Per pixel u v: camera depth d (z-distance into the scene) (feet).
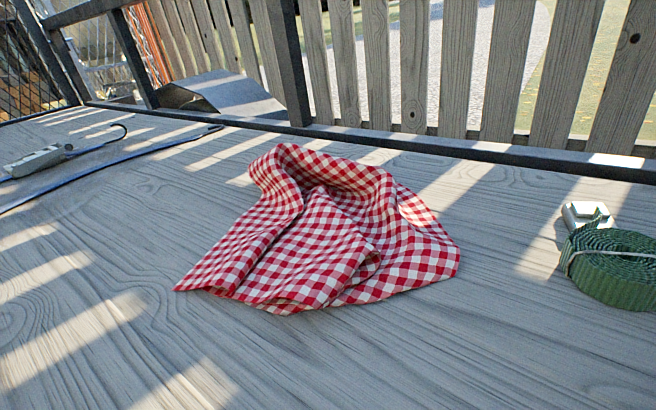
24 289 1.066
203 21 4.808
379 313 0.795
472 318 0.741
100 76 8.204
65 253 1.238
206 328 0.832
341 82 3.837
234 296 0.878
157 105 3.226
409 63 3.230
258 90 3.022
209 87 2.868
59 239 1.338
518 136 2.999
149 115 3.163
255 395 0.666
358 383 0.657
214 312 0.875
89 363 0.779
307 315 0.822
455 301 0.788
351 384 0.657
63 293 1.019
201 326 0.840
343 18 3.426
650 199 1.003
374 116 3.787
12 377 0.777
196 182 1.625
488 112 3.002
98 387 0.721
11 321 0.944
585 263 0.732
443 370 0.654
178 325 0.854
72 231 1.381
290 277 0.860
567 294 0.760
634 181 1.124
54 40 3.957
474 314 0.749
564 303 0.740
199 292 0.950
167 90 3.400
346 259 0.820
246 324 0.825
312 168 1.208
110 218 1.434
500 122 2.981
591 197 1.054
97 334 0.854
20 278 1.122
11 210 1.643
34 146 2.788
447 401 0.604
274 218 1.207
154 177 1.763
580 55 2.415
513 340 0.682
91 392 0.713
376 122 3.811
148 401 0.677
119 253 1.186
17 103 9.760
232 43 4.664
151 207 1.469
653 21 2.113
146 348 0.793
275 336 0.781
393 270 0.844
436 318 0.755
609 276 0.689
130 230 1.318
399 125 3.709
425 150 1.563
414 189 1.256
